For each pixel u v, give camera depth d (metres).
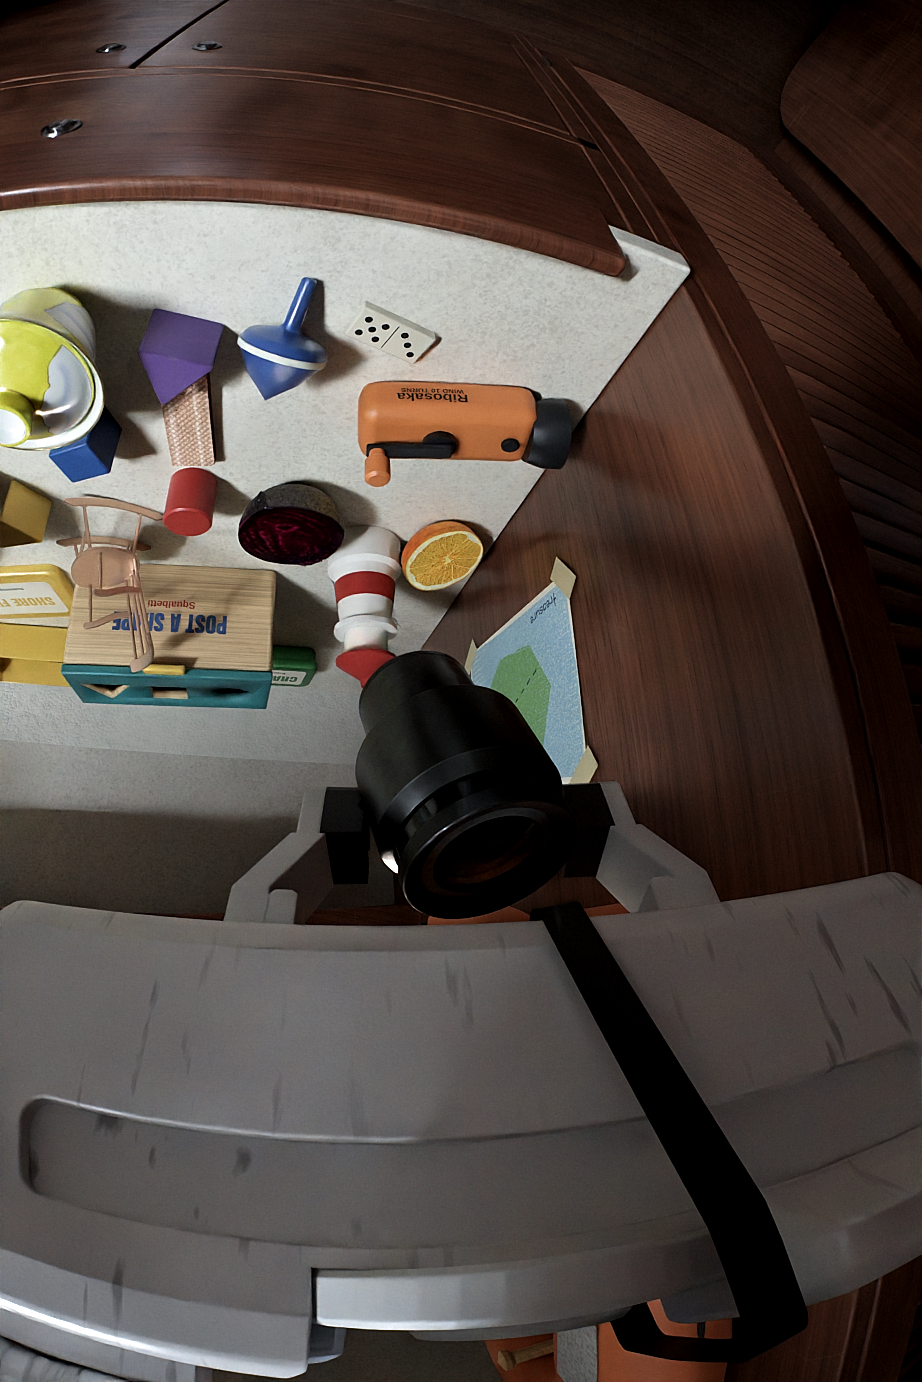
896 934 0.091
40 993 0.075
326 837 0.127
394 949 0.092
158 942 0.088
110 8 0.269
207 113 0.216
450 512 0.501
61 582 0.503
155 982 0.081
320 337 0.305
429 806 0.115
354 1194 0.060
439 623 0.726
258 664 0.530
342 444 0.402
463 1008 0.083
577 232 0.238
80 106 0.193
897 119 0.372
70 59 0.213
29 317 0.194
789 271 0.365
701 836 0.282
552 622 0.441
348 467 0.428
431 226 0.221
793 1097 0.070
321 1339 0.056
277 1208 0.057
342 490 0.455
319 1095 0.070
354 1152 0.065
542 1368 0.235
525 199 0.236
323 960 0.089
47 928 0.086
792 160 0.621
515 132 0.301
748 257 0.340
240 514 0.468
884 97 0.372
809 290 0.362
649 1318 0.067
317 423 0.377
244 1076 0.071
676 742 0.305
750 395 0.256
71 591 0.528
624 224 0.286
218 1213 0.054
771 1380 0.142
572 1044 0.078
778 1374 0.141
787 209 0.464
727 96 0.565
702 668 0.286
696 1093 0.063
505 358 0.336
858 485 0.265
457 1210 0.059
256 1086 0.070
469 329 0.311
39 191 0.154
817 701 0.216
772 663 0.240
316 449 0.404
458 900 0.130
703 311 0.273
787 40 0.440
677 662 0.305
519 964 0.090
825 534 0.237
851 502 0.270
